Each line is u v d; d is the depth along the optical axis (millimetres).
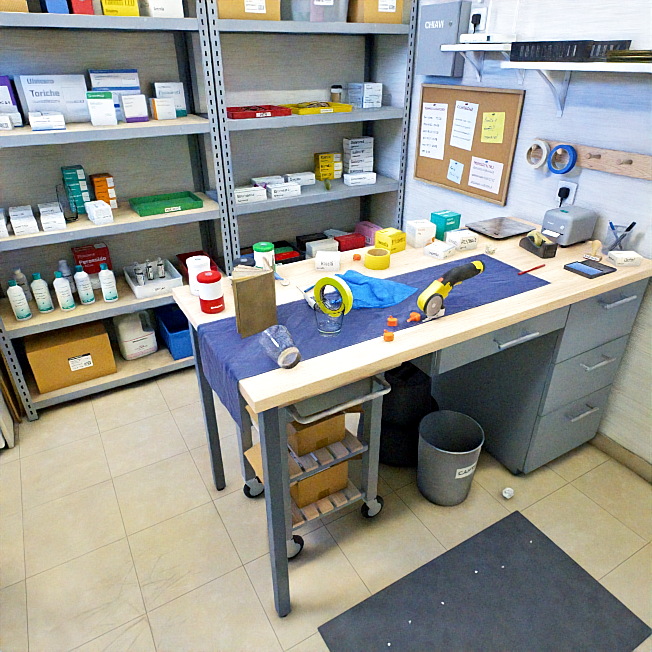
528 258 1848
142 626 1557
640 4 1679
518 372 1916
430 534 1846
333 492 1784
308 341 1321
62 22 1842
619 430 2138
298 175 2851
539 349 1800
